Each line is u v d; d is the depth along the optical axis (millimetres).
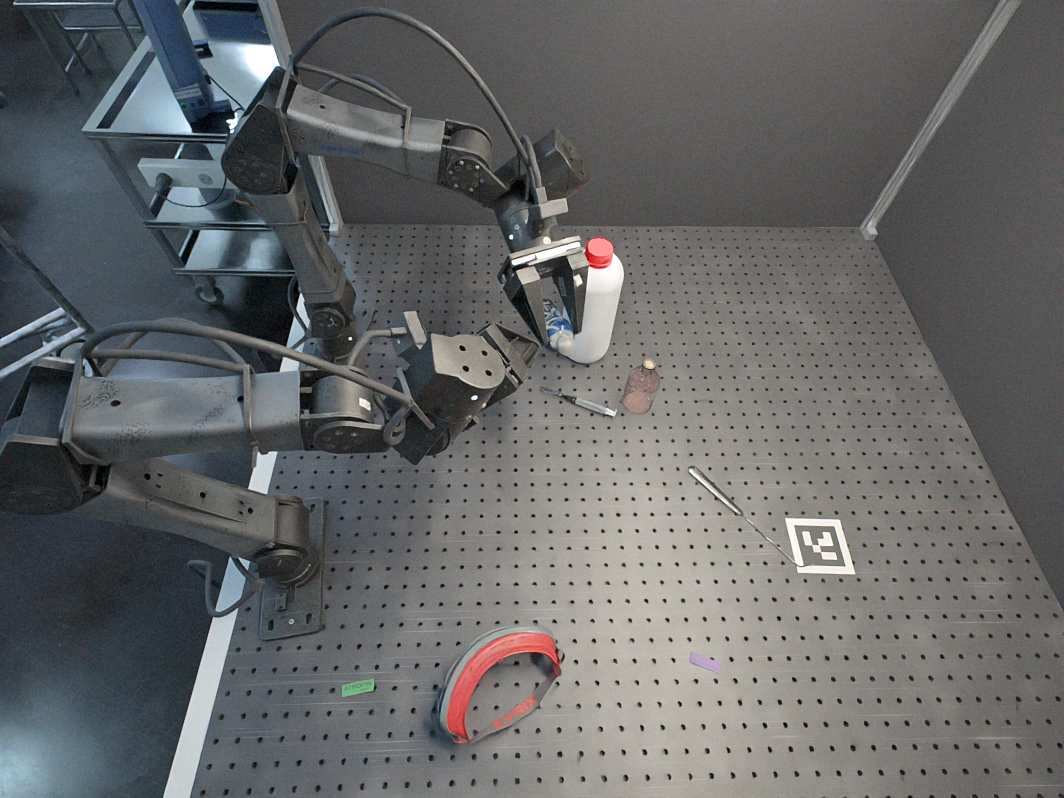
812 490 916
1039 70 863
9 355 2058
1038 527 863
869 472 937
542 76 980
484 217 1212
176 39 1554
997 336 932
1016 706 759
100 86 2975
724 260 1194
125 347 583
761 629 799
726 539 868
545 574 830
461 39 929
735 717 740
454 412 535
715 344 1072
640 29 924
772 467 940
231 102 1724
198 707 730
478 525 866
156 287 2254
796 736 731
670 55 958
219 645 769
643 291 1139
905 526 889
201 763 696
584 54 953
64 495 505
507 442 945
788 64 976
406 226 1219
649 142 1083
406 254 1174
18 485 480
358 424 517
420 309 1095
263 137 666
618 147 1090
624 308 1113
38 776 1402
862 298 1148
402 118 704
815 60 972
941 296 1051
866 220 1237
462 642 777
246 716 723
